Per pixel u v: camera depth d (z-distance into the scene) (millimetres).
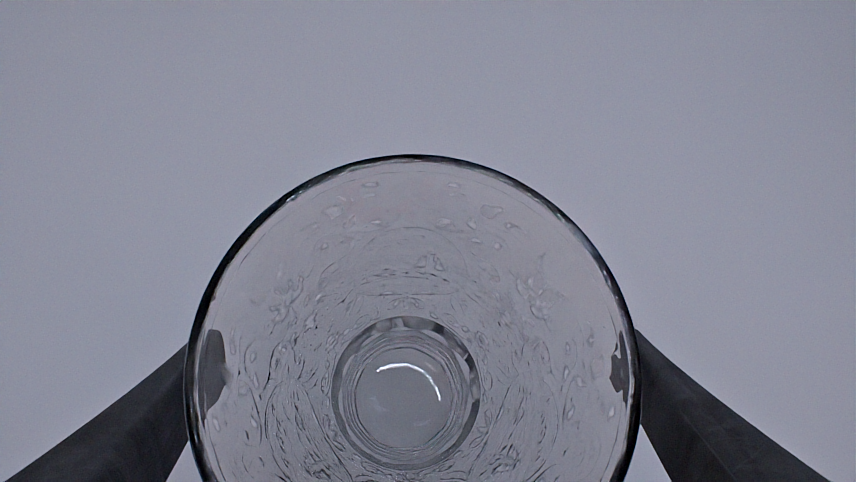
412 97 281
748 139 286
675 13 313
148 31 284
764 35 312
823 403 239
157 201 251
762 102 295
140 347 228
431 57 290
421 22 298
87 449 85
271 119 271
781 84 300
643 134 282
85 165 255
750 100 295
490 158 271
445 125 276
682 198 271
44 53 275
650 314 248
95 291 235
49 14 284
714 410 95
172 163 259
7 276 235
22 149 256
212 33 286
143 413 94
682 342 245
